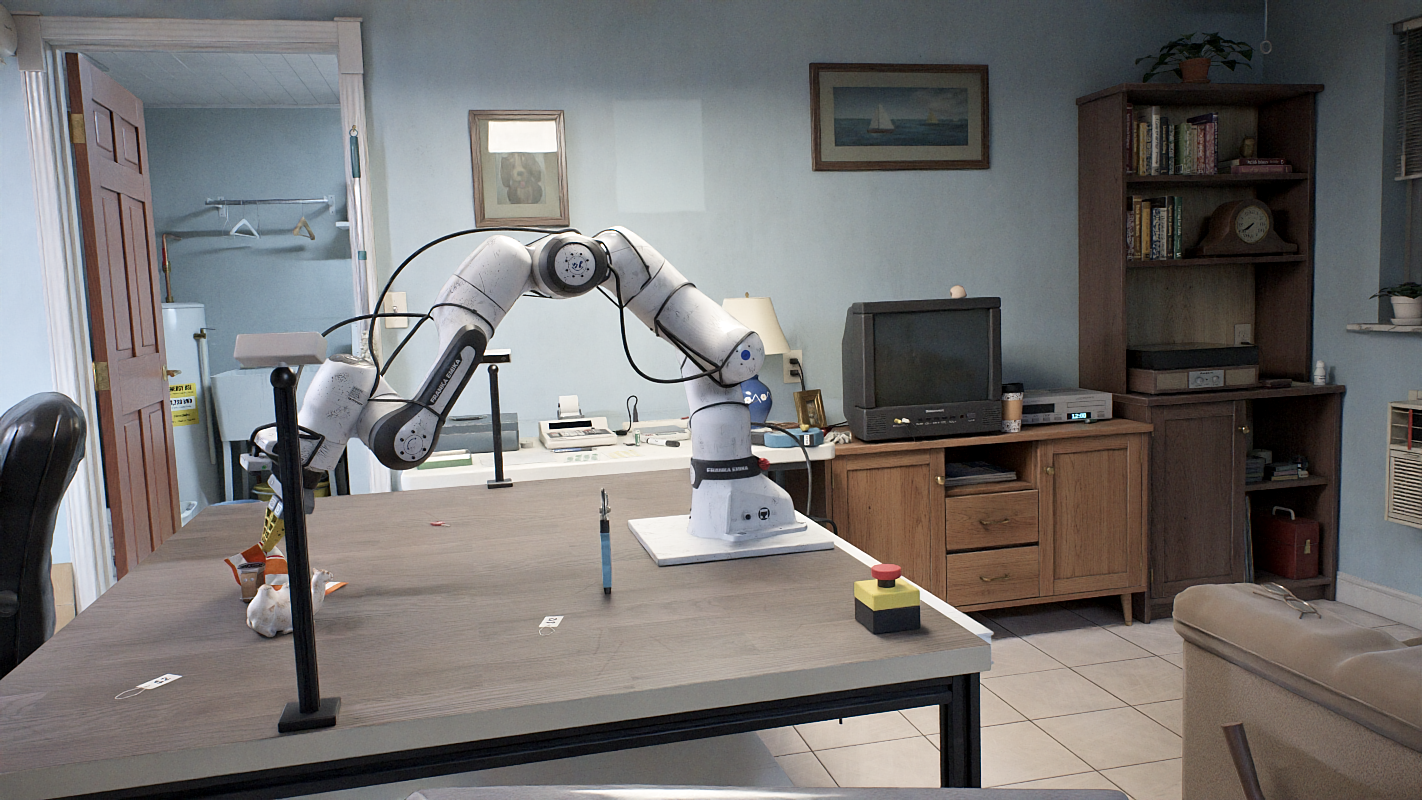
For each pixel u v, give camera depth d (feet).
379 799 6.668
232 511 7.798
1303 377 12.451
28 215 10.032
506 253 5.618
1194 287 12.932
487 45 10.844
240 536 6.936
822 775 8.390
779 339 10.912
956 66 11.945
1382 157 11.353
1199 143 11.959
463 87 10.828
